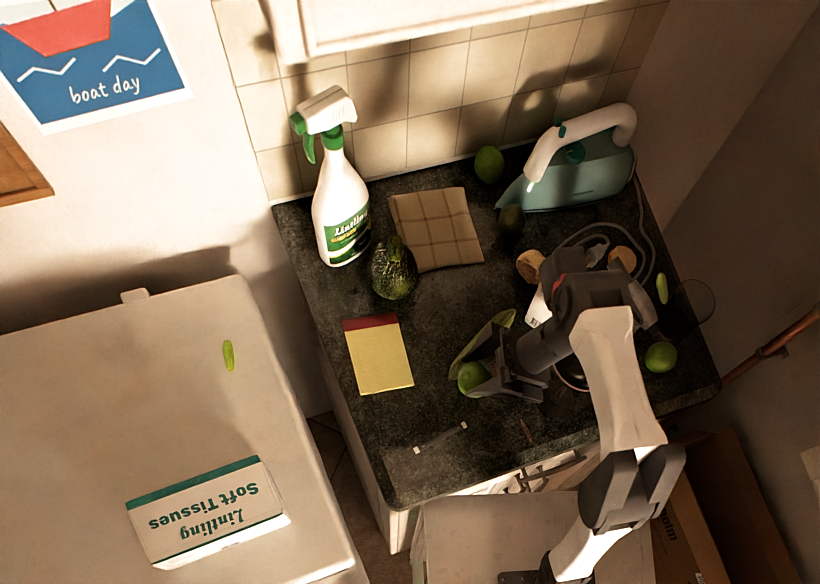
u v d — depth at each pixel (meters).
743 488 1.517
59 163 0.729
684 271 1.496
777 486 1.465
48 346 0.895
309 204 0.926
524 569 1.006
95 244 0.868
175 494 0.839
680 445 0.572
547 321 0.700
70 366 0.898
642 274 1.017
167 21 0.625
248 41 0.669
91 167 0.750
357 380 0.905
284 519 0.891
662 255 1.028
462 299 0.956
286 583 0.925
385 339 0.919
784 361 1.300
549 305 0.705
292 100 0.760
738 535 1.611
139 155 0.760
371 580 1.786
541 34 0.808
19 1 0.560
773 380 1.350
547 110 0.948
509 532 1.008
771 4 0.925
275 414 0.945
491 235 0.975
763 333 1.327
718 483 1.605
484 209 0.977
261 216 0.941
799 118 1.064
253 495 0.858
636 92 0.997
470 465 0.932
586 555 0.756
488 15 0.428
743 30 0.955
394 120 0.851
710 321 1.473
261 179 0.871
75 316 0.909
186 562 0.888
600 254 0.975
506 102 0.899
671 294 1.024
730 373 1.383
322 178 0.770
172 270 0.980
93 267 0.909
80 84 0.650
